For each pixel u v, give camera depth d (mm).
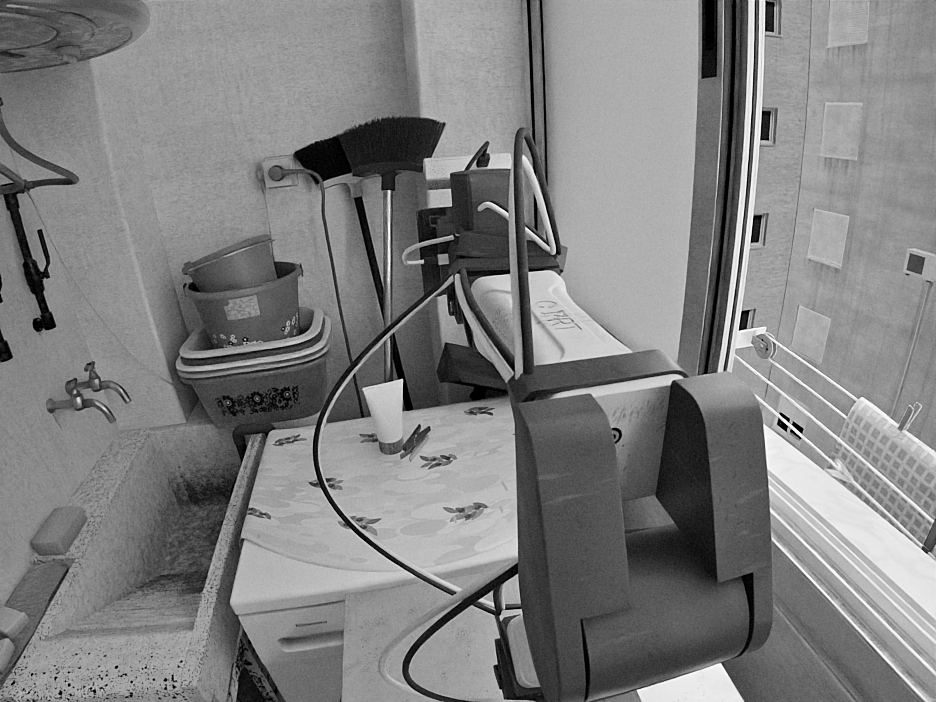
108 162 970
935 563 456
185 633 653
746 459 169
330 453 965
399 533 756
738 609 167
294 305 1192
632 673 162
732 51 476
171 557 1135
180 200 1209
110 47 710
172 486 1271
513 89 1074
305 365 1146
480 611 572
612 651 160
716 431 168
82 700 553
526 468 170
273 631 672
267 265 1156
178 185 1193
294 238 1315
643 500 780
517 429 178
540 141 1060
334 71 1175
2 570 692
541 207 327
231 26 1076
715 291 588
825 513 562
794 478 631
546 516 159
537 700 375
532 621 193
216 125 1160
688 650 164
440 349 1305
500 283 328
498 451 942
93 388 1010
